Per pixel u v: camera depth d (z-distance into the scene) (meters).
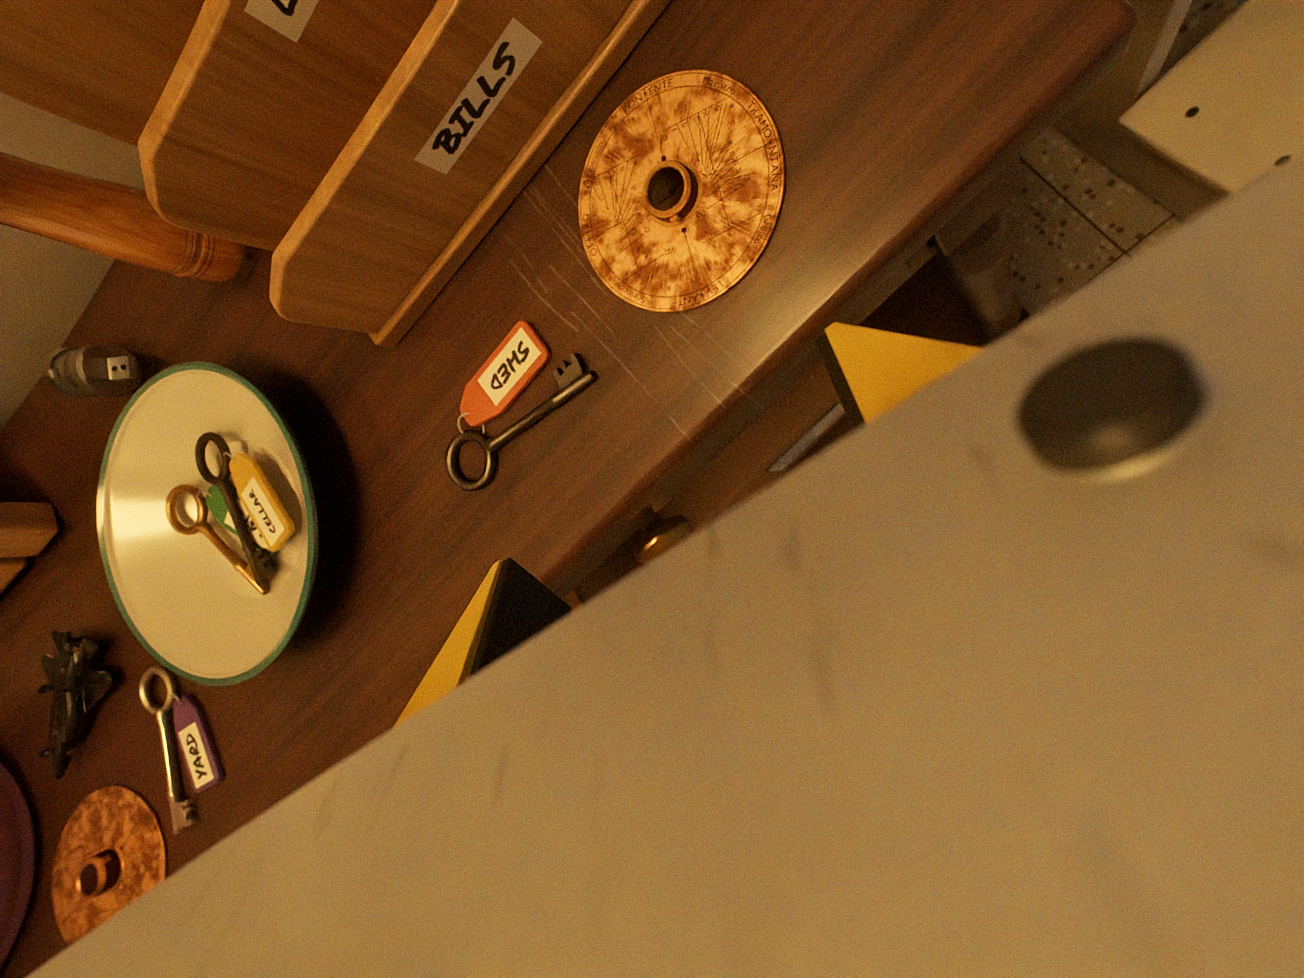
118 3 0.286
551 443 0.329
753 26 0.278
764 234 0.277
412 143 0.278
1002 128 0.242
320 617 0.402
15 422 0.516
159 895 0.063
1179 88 0.707
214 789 0.448
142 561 0.431
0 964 0.517
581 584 0.814
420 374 0.361
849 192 0.265
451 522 0.357
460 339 0.349
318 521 0.360
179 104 0.270
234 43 0.264
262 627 0.397
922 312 0.851
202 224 0.310
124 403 0.469
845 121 0.264
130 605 0.426
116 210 0.354
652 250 0.298
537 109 0.300
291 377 0.403
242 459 0.393
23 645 0.523
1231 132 0.693
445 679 0.109
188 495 0.433
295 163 0.310
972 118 0.246
